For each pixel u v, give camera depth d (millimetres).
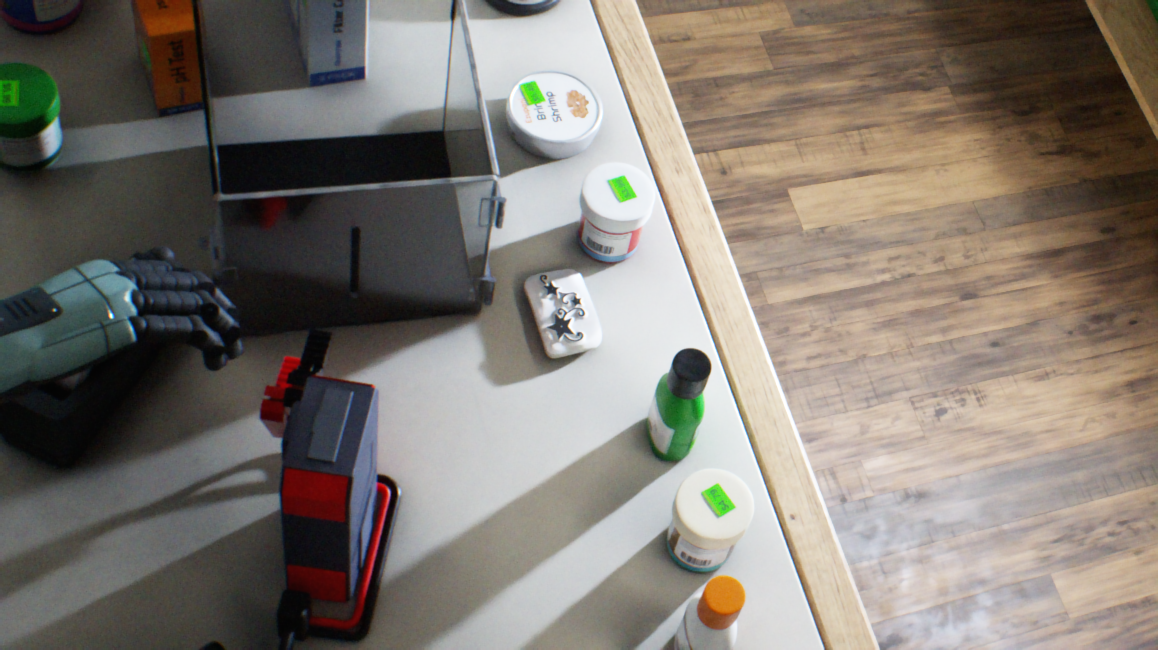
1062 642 2492
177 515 1336
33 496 1313
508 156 1595
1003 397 2688
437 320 1486
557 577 1393
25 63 1423
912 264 2775
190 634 1291
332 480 1182
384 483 1392
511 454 1439
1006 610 2495
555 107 1602
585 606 1387
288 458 1178
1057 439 2674
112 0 1566
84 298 1060
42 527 1303
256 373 1415
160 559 1314
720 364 1540
